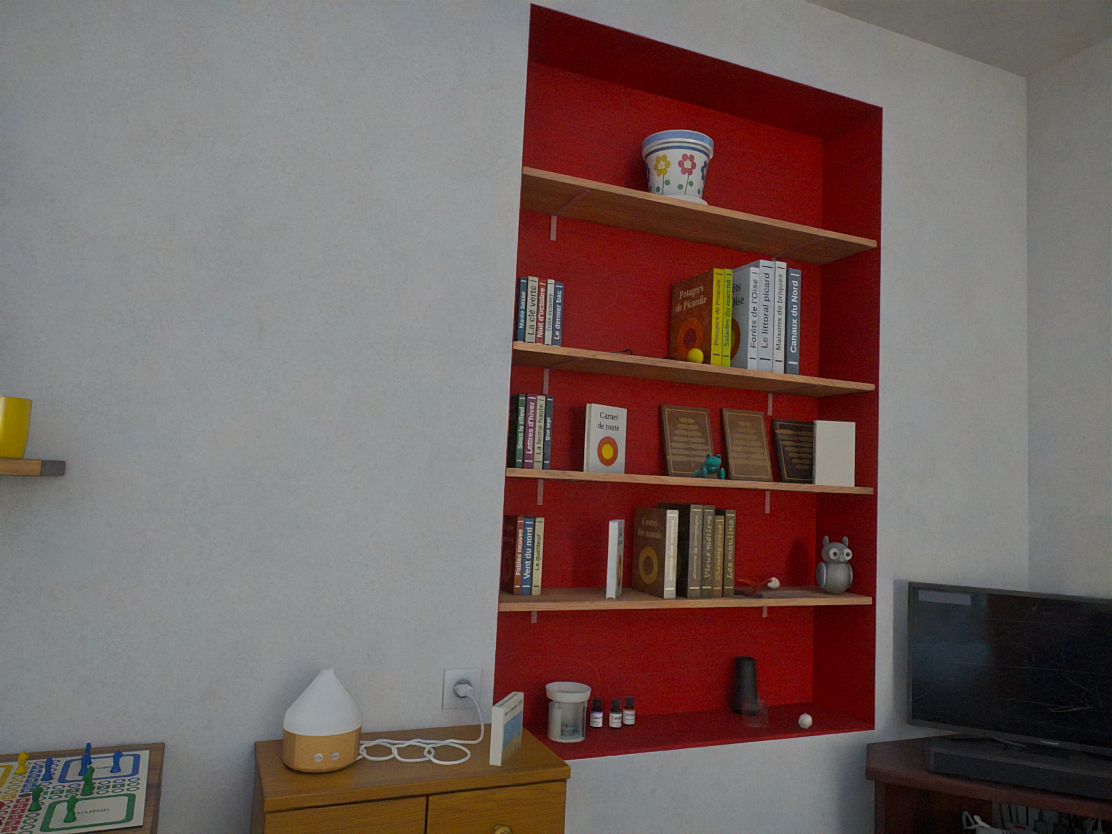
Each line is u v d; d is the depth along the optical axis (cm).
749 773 194.0
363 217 165.7
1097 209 226.0
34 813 111.5
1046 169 241.2
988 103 242.3
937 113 233.5
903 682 214.9
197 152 153.9
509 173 179.1
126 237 148.2
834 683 224.2
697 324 206.3
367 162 166.7
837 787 204.1
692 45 200.8
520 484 200.7
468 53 177.1
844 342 231.2
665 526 193.7
